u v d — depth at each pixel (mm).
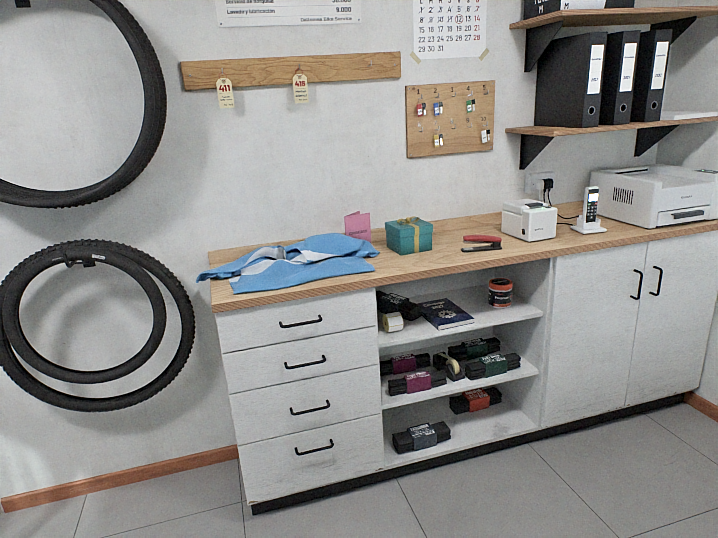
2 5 1465
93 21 1539
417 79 1872
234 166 1787
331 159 1876
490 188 2101
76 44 1545
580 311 1902
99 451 1981
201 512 1880
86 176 1666
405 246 1802
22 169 1608
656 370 2122
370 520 1794
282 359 1615
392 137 1915
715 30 1942
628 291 1939
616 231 1922
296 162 1843
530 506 1807
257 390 1624
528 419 2109
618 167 2248
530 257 1745
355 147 1887
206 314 1928
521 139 2068
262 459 1712
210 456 2114
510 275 2088
